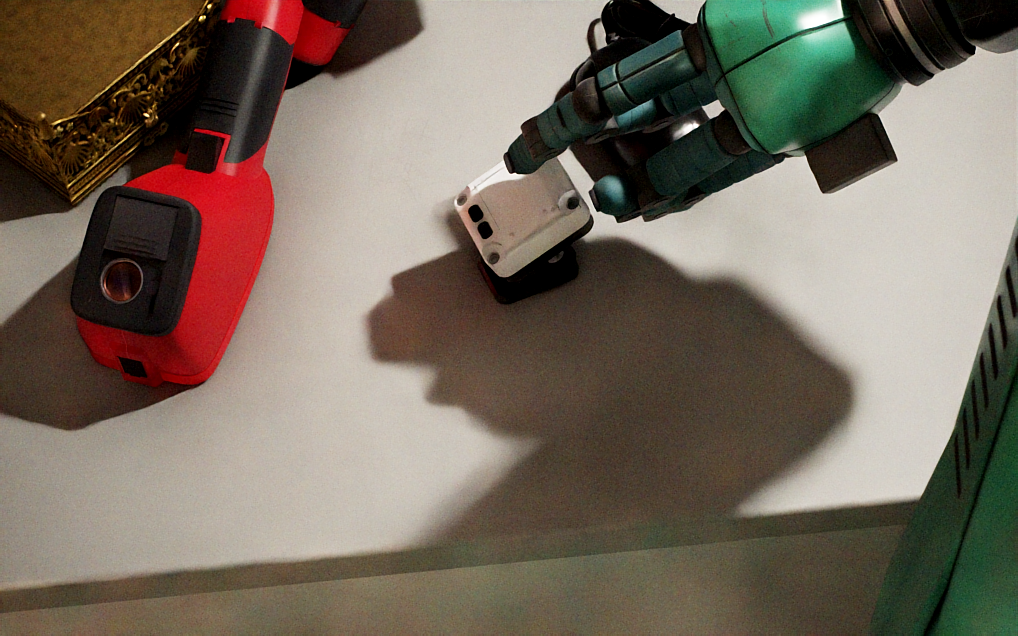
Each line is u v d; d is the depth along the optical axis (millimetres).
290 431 688
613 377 703
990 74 807
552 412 693
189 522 663
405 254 743
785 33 587
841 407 693
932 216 754
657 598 742
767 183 767
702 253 742
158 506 667
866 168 612
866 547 720
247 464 678
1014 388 310
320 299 728
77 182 752
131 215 667
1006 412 312
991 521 315
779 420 690
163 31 755
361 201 762
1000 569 315
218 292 690
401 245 746
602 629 765
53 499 669
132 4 766
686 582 730
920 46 586
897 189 764
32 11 763
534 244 684
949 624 326
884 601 372
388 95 801
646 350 711
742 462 678
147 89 760
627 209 642
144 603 689
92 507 667
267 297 729
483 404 695
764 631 788
